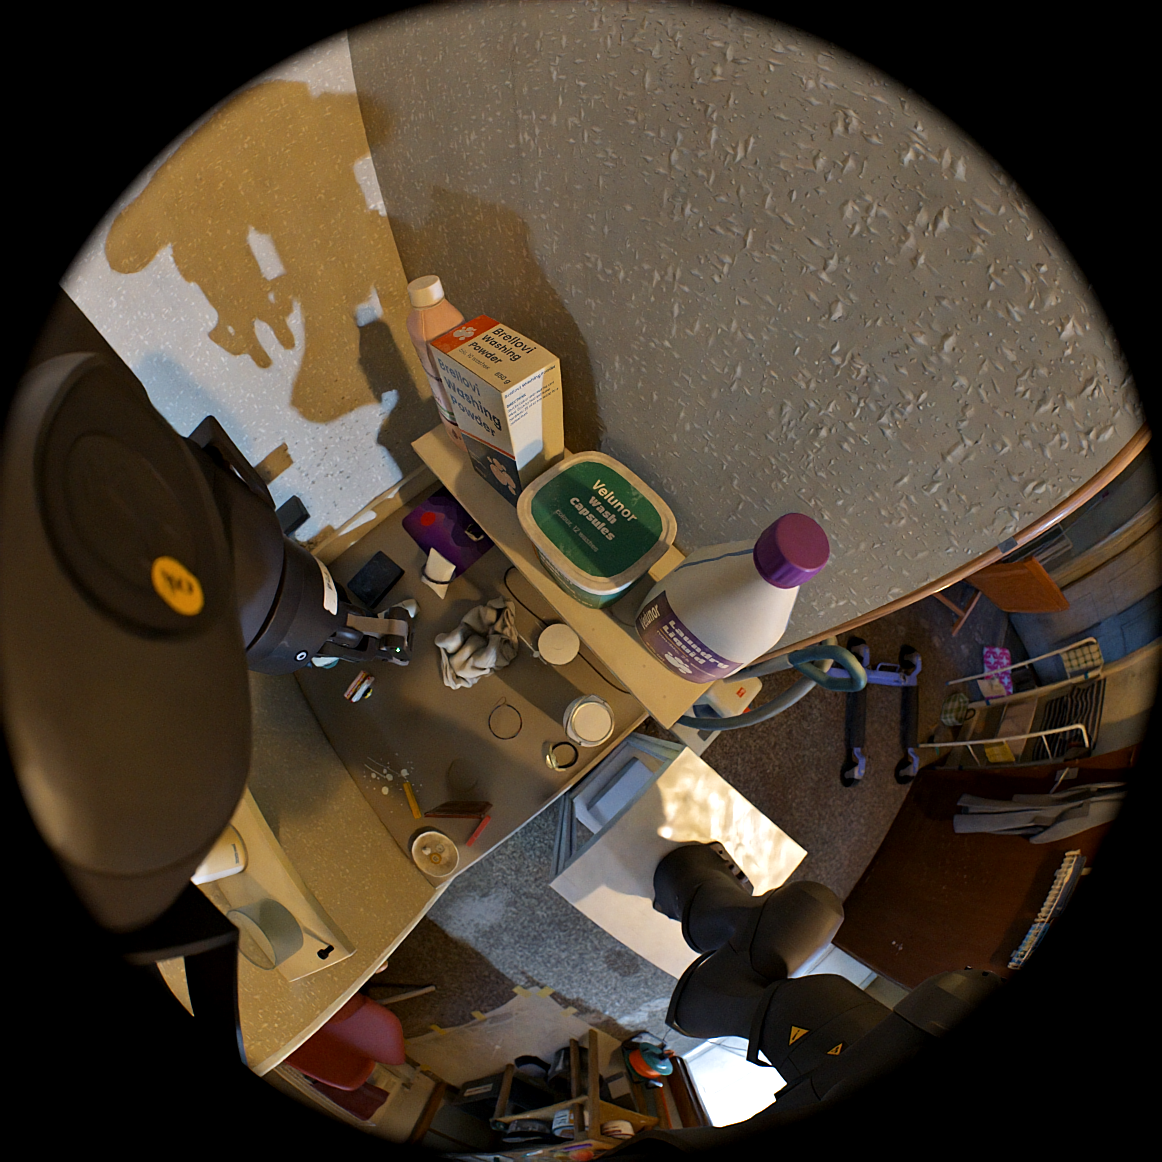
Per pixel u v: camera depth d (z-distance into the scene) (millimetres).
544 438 334
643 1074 673
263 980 146
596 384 330
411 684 708
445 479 451
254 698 526
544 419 312
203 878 160
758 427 224
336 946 202
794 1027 130
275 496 585
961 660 1559
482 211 248
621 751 1344
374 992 983
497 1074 783
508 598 739
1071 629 1075
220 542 56
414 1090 563
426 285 269
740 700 1018
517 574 792
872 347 128
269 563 125
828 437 185
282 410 482
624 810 663
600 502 340
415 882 538
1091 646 542
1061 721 654
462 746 668
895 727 1459
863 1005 112
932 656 1580
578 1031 956
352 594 775
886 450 158
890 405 140
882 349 124
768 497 258
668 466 332
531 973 1102
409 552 811
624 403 319
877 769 1391
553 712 693
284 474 570
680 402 265
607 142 131
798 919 272
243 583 111
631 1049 888
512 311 341
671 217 154
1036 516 93
